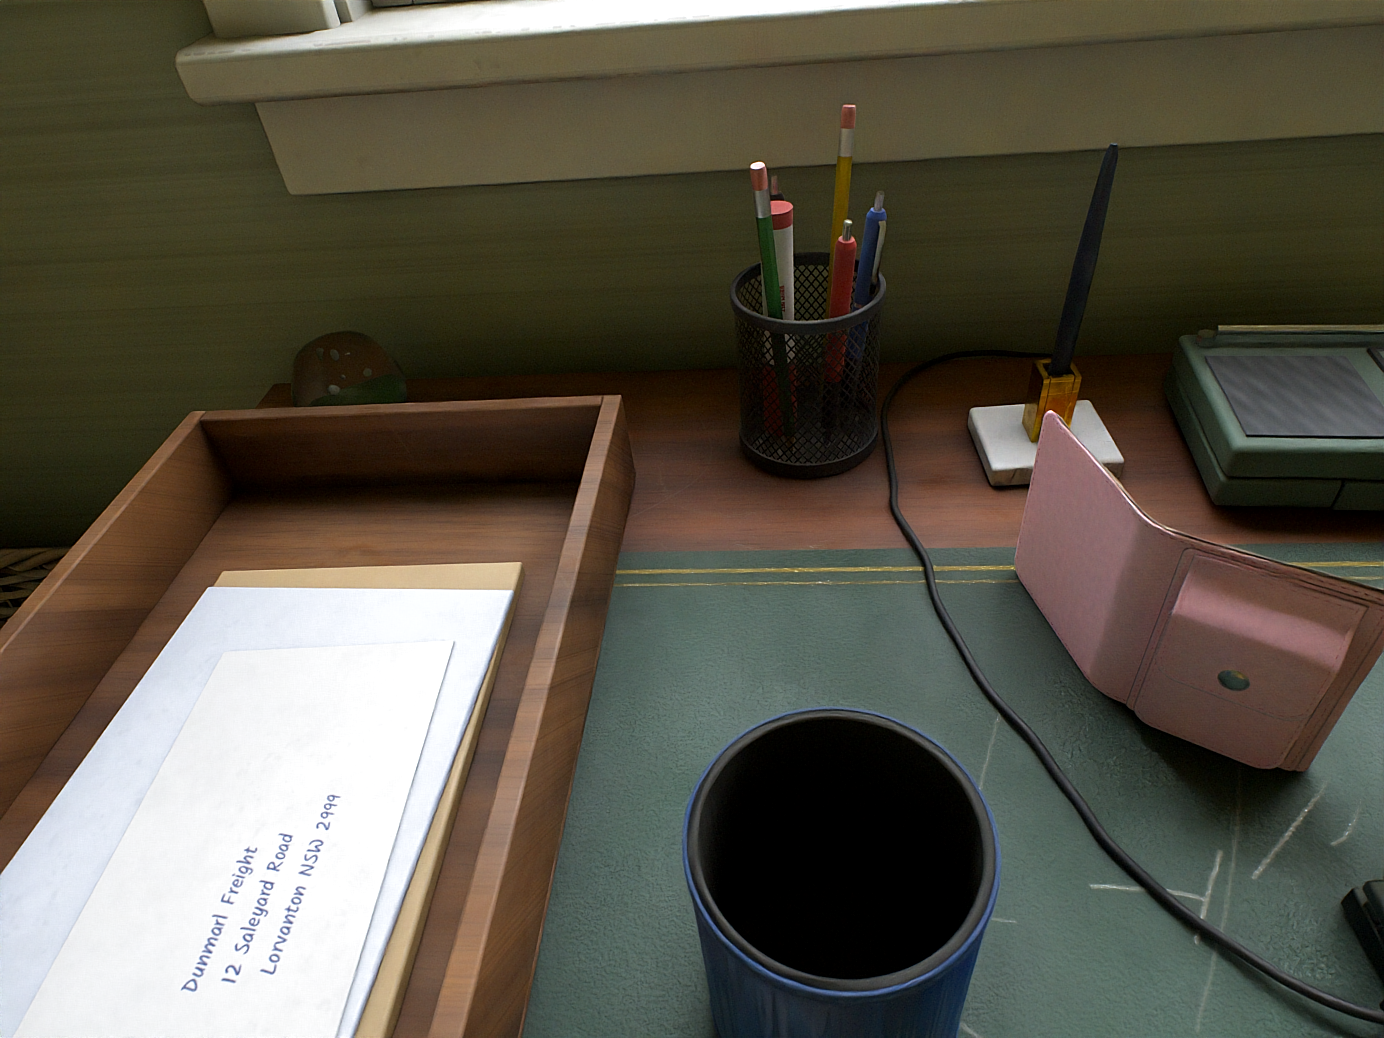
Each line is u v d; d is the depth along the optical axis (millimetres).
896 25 442
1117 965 297
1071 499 367
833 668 401
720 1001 251
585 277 591
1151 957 298
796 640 415
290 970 300
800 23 444
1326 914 304
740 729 380
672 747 376
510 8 490
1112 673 367
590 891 331
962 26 440
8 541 799
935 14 437
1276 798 337
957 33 442
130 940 313
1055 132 499
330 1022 286
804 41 449
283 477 525
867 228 445
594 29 454
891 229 556
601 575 424
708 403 571
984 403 547
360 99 512
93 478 741
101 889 329
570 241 575
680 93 498
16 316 641
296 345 642
